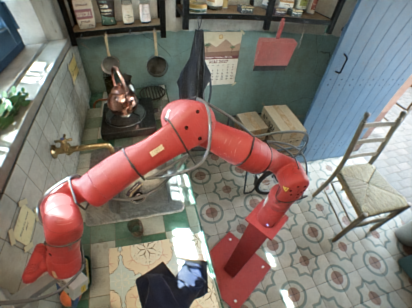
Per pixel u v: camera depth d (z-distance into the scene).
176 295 0.684
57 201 0.371
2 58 0.635
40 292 0.411
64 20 0.979
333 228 1.798
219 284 1.462
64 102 0.963
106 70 1.196
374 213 1.384
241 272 1.526
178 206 0.939
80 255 0.456
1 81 0.616
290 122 1.672
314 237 1.739
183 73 1.258
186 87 1.368
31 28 0.794
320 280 1.501
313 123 1.854
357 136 1.428
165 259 0.783
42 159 0.699
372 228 1.746
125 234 0.838
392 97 1.885
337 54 1.364
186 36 1.370
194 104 0.422
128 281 0.718
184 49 1.435
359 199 1.456
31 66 0.692
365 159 2.410
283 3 1.240
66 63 1.024
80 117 1.190
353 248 1.674
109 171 0.389
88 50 1.270
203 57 1.220
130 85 1.390
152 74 1.274
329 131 1.991
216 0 1.078
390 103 1.949
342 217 1.875
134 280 0.722
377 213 1.389
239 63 1.613
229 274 1.511
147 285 0.701
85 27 1.080
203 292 0.697
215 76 1.650
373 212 1.382
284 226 1.804
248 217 0.905
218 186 2.053
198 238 0.848
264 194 2.017
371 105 1.837
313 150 2.170
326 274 1.531
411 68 1.592
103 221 0.863
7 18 0.686
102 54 1.314
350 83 1.585
